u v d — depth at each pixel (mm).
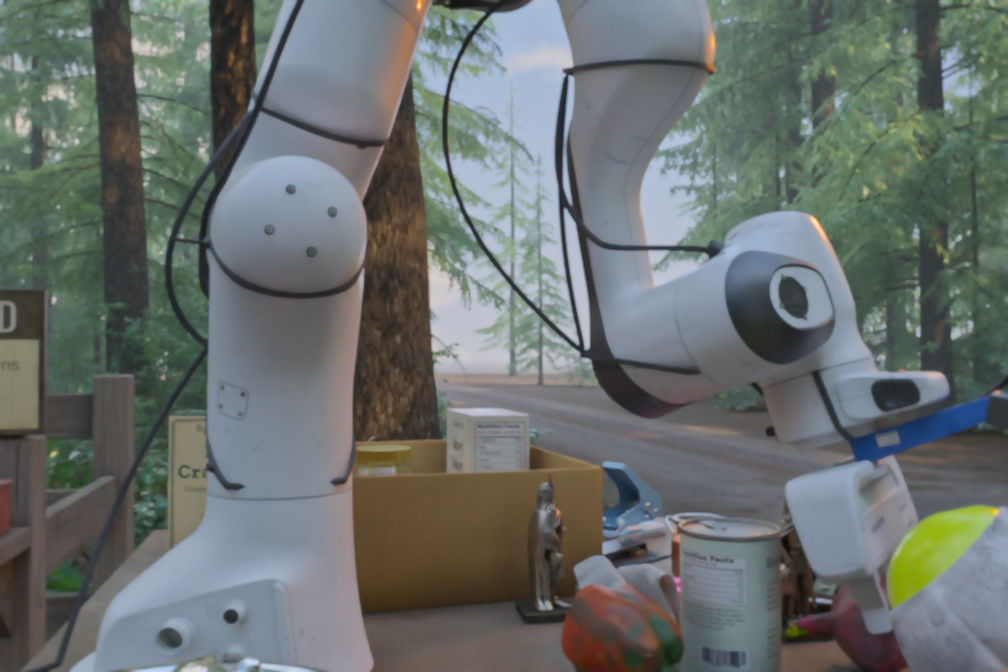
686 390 680
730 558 658
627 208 742
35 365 1604
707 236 21550
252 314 622
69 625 691
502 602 893
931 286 14172
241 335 634
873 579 642
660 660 602
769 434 741
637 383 696
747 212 21915
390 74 699
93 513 2155
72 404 2417
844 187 12852
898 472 765
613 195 731
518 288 739
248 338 633
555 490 910
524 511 901
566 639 645
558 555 835
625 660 605
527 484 902
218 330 645
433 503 876
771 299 621
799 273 647
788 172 23437
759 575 659
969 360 14568
